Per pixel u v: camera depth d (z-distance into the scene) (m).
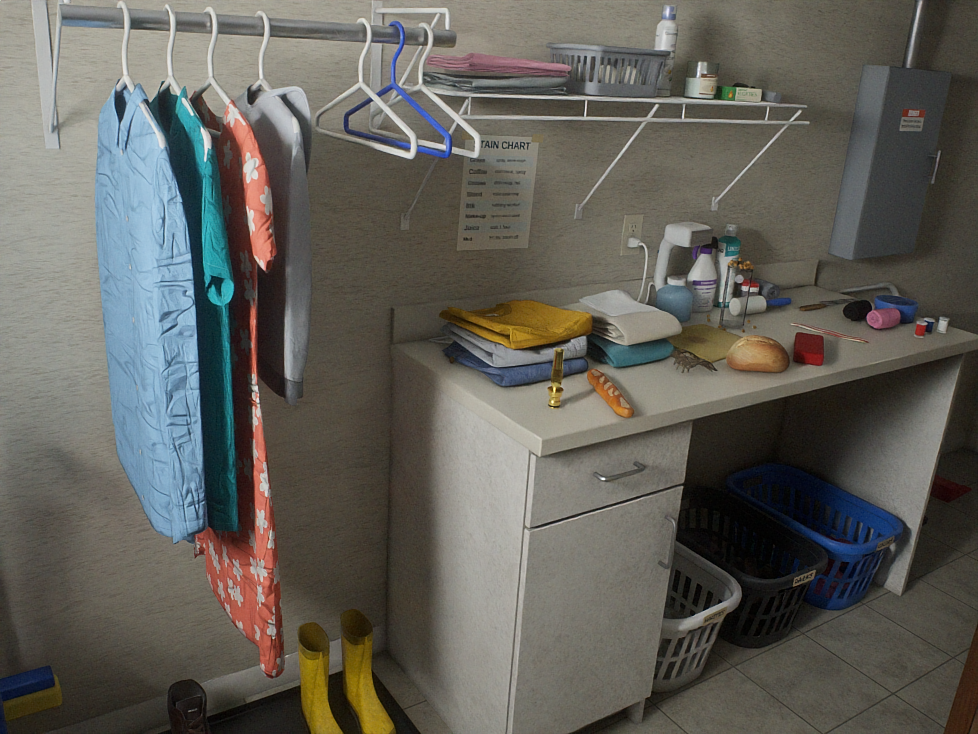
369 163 1.956
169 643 2.059
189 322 1.311
